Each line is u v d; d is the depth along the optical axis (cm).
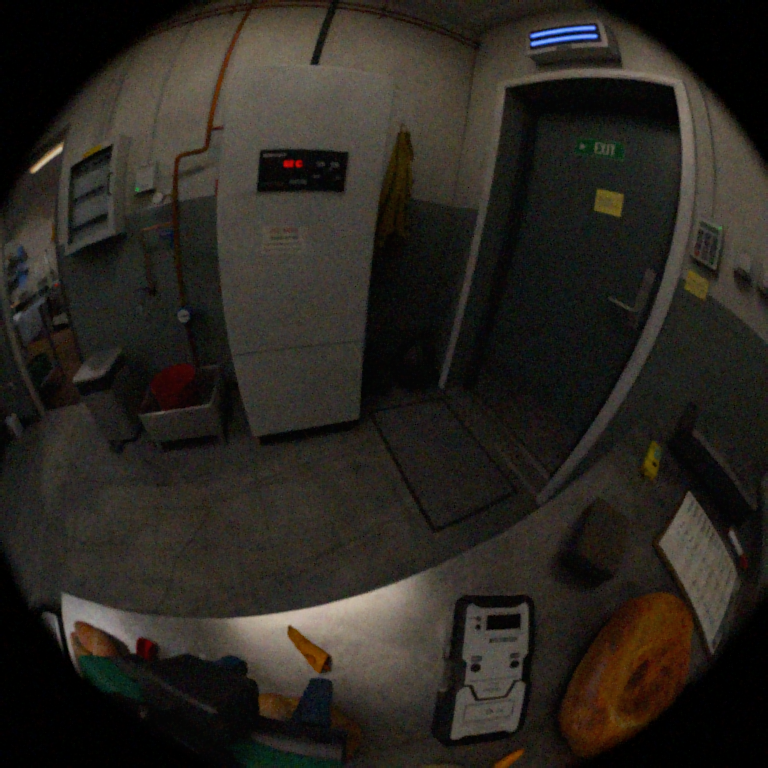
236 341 93.0
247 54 44.7
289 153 61.6
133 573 53.3
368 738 6.1
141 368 122.8
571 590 17.7
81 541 46.3
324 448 137.6
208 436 127.9
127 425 101.9
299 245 83.3
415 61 77.5
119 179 53.6
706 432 29.2
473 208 134.7
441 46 70.1
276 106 48.7
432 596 18.4
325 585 80.0
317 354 112.1
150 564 61.2
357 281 100.6
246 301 86.4
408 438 151.2
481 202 125.5
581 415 116.6
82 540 47.1
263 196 67.7
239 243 73.6
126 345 110.0
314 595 75.7
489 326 169.4
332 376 121.8
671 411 49.8
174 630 9.8
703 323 43.3
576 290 109.2
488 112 96.4
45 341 159.9
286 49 51.6
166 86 34.4
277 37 42.3
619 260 83.3
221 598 63.7
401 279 170.2
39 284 133.1
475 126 109.6
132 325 106.9
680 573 14.0
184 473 104.7
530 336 142.8
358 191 79.4
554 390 131.9
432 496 120.9
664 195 50.3
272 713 5.9
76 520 52.3
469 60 80.1
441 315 185.9
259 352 100.0
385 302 175.7
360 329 113.8
